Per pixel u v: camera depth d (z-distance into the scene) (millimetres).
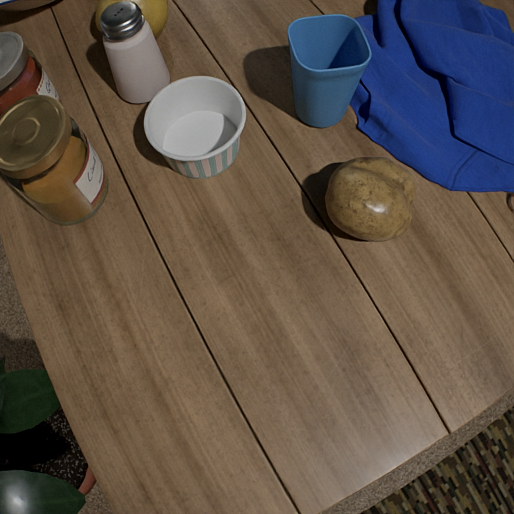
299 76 378
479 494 983
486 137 434
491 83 443
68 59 498
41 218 434
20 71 374
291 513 345
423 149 426
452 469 1009
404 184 383
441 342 383
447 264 405
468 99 428
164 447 365
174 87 418
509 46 449
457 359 378
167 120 444
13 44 373
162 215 429
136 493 353
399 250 411
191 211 429
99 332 397
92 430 371
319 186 433
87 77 487
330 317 395
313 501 347
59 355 392
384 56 446
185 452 364
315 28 387
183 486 355
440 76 465
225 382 384
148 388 381
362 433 363
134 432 370
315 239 417
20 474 495
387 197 360
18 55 365
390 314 393
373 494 1007
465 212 420
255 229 422
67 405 378
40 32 518
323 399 374
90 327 399
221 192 434
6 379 666
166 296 405
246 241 418
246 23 501
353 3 508
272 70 477
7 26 529
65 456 832
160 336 395
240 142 450
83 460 834
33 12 533
